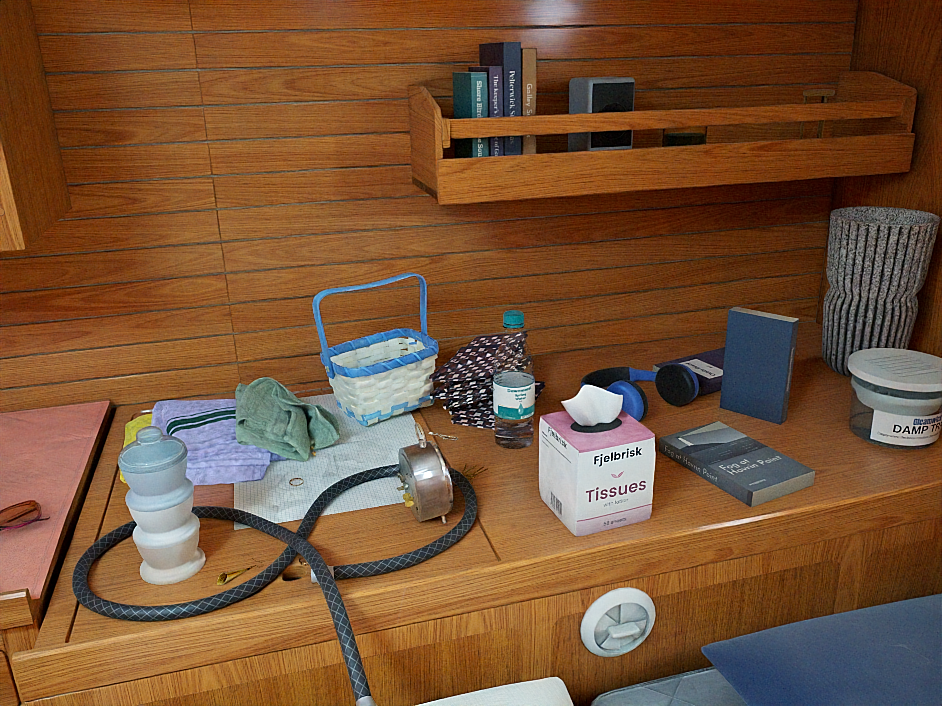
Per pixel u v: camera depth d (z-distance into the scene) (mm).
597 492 1001
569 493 1011
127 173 1316
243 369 1480
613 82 1351
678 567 976
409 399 1344
